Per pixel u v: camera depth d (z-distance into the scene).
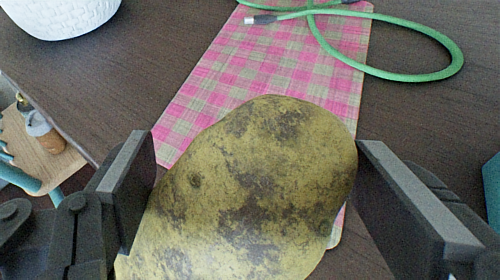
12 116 0.828
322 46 0.346
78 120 0.358
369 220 0.072
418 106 0.263
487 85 0.263
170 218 0.081
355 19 0.375
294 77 0.323
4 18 0.701
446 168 0.219
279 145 0.071
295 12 0.397
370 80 0.298
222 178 0.076
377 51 0.326
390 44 0.330
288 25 0.400
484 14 0.331
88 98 0.387
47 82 0.440
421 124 0.250
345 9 0.396
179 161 0.090
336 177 0.068
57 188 0.662
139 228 0.091
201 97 0.334
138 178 0.089
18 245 0.065
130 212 0.081
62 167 0.643
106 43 0.488
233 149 0.077
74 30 0.504
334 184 0.069
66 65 0.465
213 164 0.079
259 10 0.447
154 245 0.082
